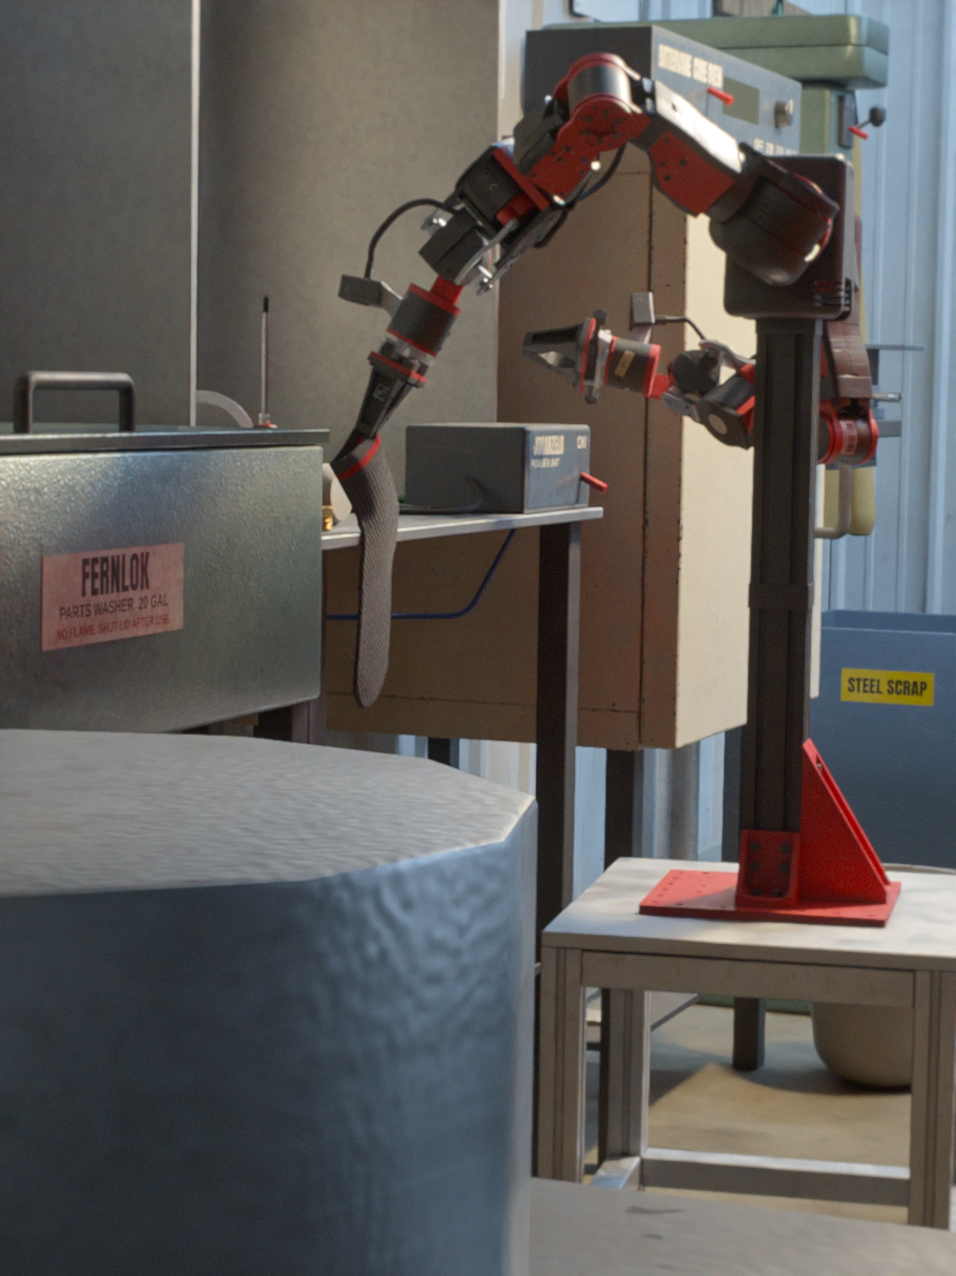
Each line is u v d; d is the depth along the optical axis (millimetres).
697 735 3564
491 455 3162
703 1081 4063
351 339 3465
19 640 2032
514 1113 175
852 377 2958
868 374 2977
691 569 3506
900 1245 245
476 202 2668
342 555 3638
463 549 3573
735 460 3660
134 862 155
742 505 3700
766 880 2874
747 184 2645
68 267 2711
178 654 2261
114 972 148
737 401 3044
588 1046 3604
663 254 3443
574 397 3501
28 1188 147
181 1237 151
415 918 160
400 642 3616
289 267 3489
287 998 152
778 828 2875
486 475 3166
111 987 148
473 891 164
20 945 146
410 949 159
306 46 3457
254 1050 151
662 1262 239
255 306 3511
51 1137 147
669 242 3439
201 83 3515
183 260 2663
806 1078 4090
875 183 6427
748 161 2655
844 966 2682
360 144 3440
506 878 166
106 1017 148
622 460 3484
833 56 4418
